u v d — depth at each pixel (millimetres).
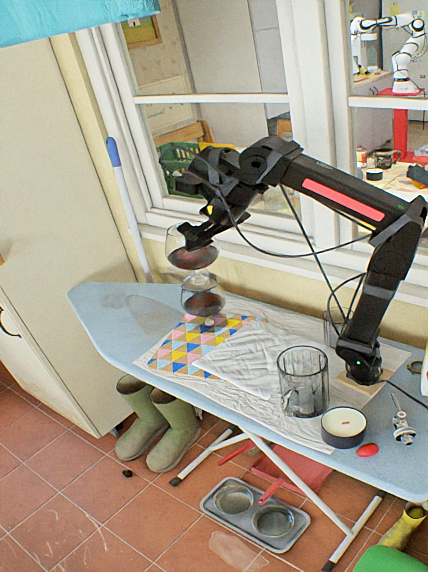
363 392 908
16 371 1932
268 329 1121
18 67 1101
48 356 1507
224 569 1369
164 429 1902
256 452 1757
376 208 644
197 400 964
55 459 1848
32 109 1176
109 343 1167
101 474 1759
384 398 892
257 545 1428
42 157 1253
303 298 1229
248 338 1098
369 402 890
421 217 691
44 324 1454
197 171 727
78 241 1448
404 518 1331
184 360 1068
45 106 1200
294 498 1562
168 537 1492
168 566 1400
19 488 1736
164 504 1610
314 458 812
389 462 766
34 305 1403
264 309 1199
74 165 1339
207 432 1883
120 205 1454
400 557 1147
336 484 1585
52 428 2002
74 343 1574
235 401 944
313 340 1071
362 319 801
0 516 1630
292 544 1400
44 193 1299
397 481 731
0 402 2186
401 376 934
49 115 1219
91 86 1194
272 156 650
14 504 1672
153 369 1062
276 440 855
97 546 1489
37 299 1404
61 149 1288
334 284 1127
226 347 1081
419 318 1032
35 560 1464
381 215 649
